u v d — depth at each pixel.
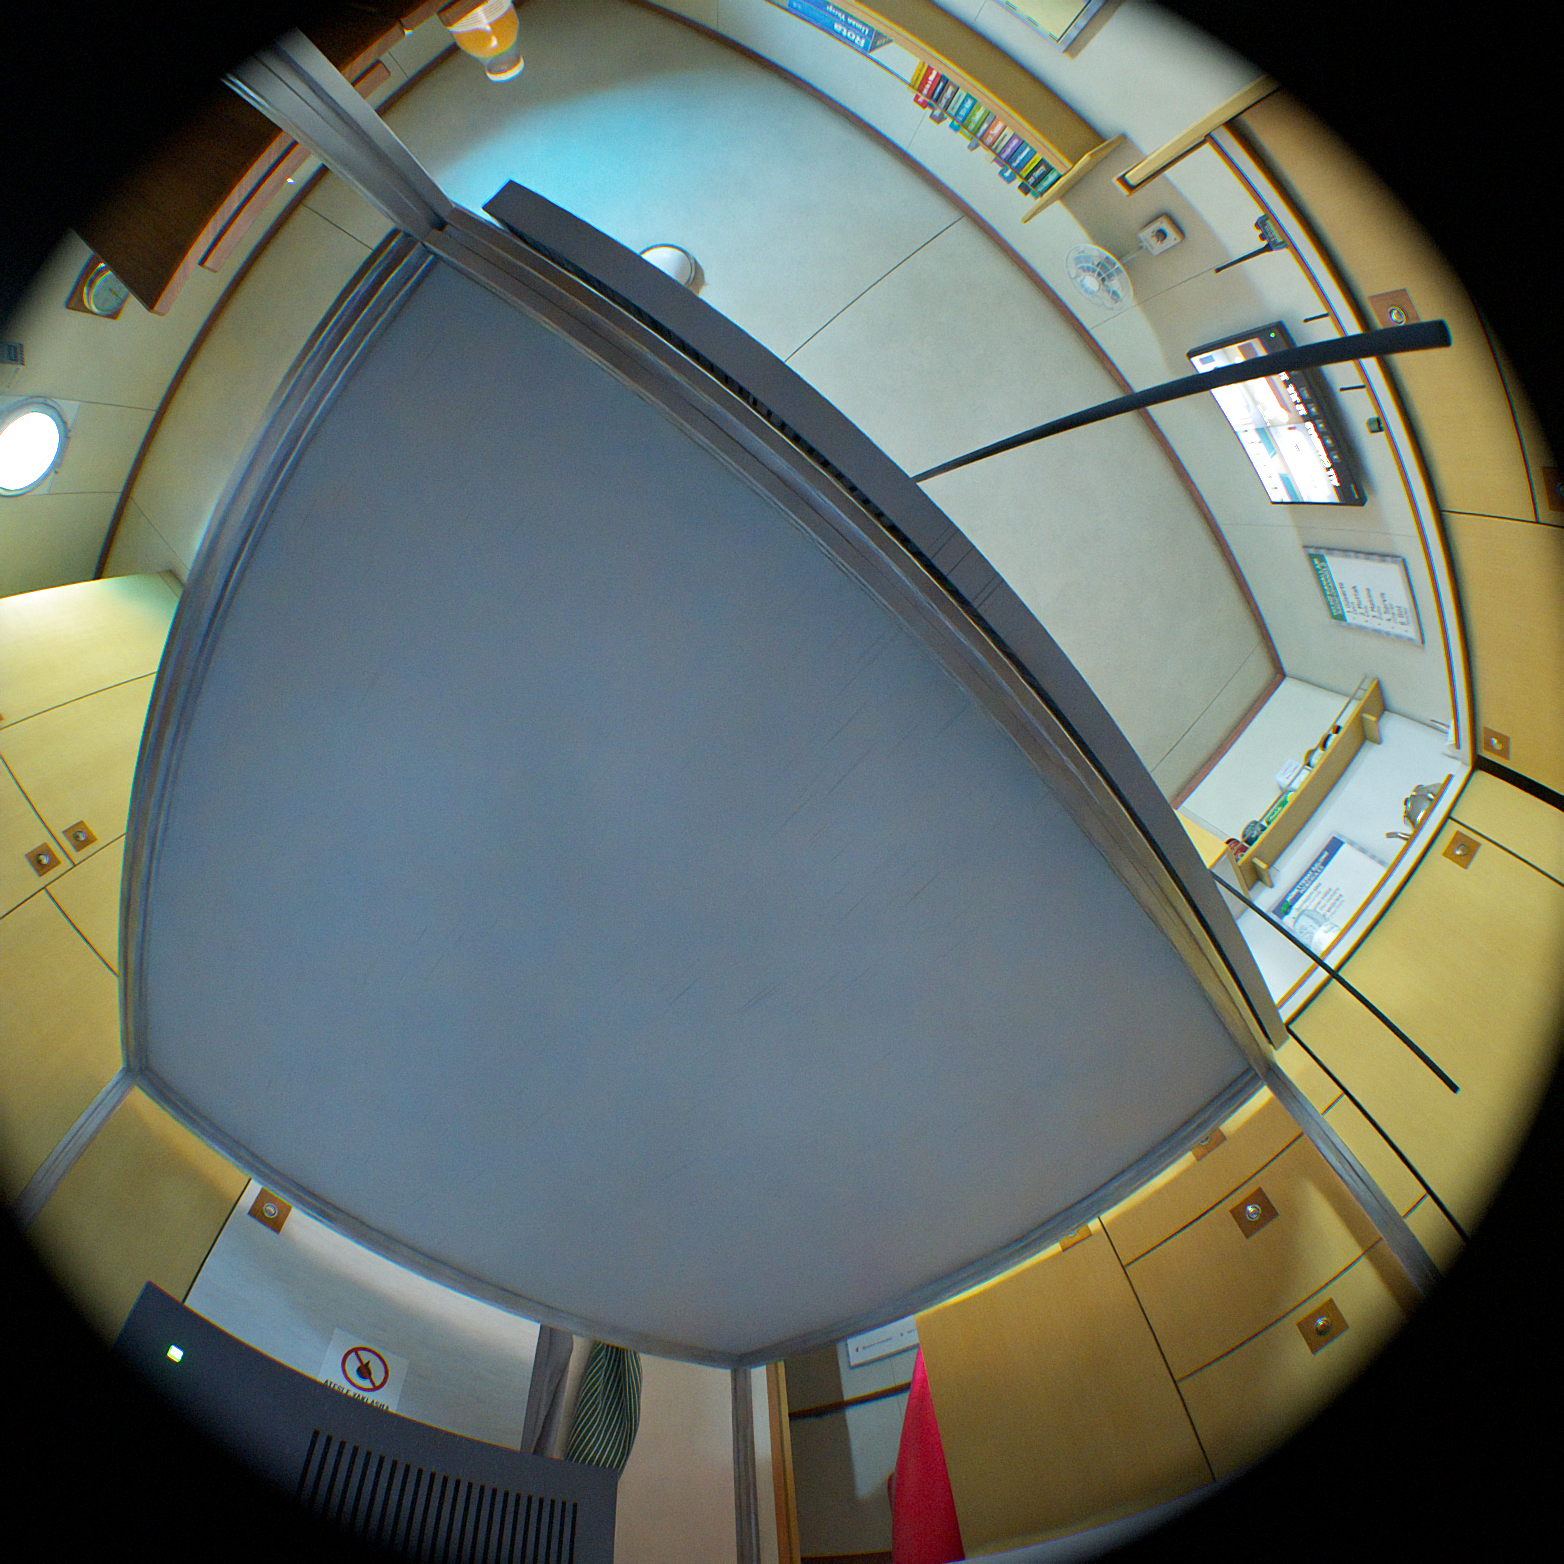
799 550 0.365
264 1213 0.609
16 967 0.457
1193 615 1.632
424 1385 0.549
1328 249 0.291
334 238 1.085
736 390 0.336
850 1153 0.580
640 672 0.389
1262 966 1.198
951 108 0.728
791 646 0.387
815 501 0.330
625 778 0.414
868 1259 0.699
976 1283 0.722
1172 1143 0.640
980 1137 0.587
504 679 0.386
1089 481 1.485
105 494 1.158
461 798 0.414
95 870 0.729
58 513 0.976
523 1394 0.649
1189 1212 0.639
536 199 0.255
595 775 0.412
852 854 0.441
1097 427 1.424
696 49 0.926
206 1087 0.559
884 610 0.370
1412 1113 0.407
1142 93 0.447
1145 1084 0.585
